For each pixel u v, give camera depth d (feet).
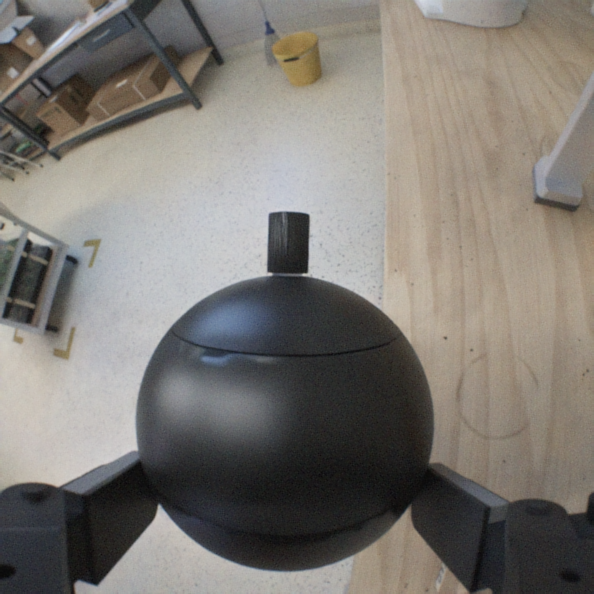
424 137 0.895
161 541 3.367
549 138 0.778
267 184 4.659
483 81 0.912
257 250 4.320
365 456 0.181
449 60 0.985
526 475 0.555
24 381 5.085
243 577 2.983
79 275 5.389
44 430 4.528
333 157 4.493
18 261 4.045
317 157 4.574
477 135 0.849
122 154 6.321
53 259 4.835
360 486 0.177
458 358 0.684
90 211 5.968
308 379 0.189
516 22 0.968
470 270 0.737
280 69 5.686
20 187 8.289
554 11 0.958
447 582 0.482
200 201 4.953
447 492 0.211
